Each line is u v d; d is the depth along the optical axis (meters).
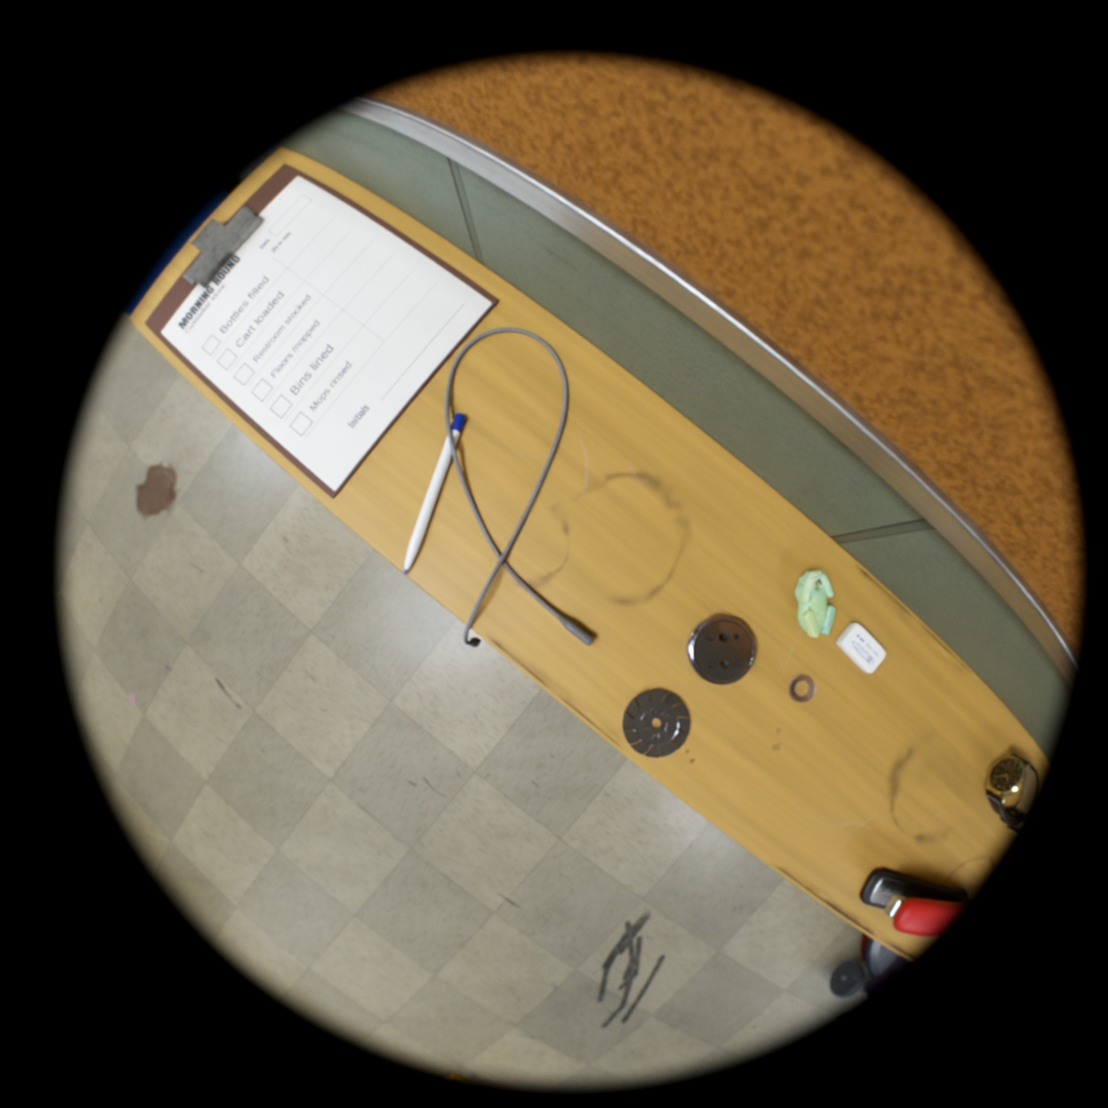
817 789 0.375
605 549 0.382
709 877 1.214
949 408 0.176
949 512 0.221
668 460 0.384
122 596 1.242
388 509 0.383
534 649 0.379
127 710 1.231
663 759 0.376
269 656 1.236
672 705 0.374
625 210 0.211
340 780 1.225
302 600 1.241
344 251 0.388
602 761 1.226
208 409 1.259
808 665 0.379
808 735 0.377
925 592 0.339
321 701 1.232
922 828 0.373
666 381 0.358
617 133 0.171
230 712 1.231
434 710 1.231
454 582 0.381
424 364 0.384
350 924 1.210
